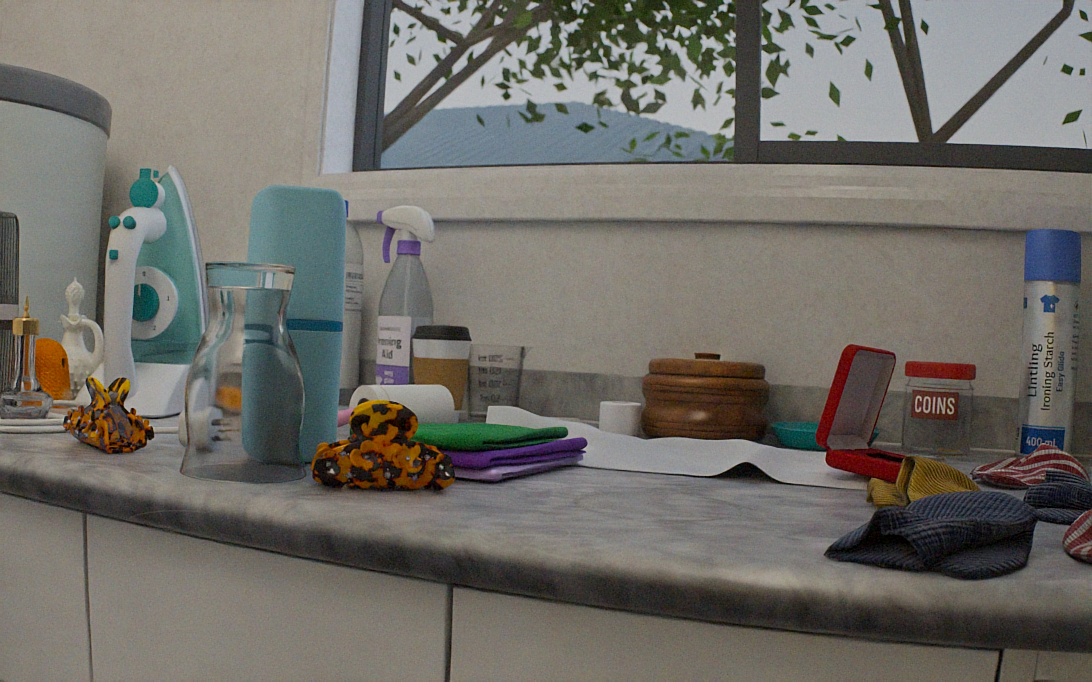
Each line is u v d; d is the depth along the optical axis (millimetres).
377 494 612
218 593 607
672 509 607
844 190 1088
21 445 706
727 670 482
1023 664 424
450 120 13523
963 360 1052
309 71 1372
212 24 1463
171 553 623
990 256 1039
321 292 722
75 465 642
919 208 1053
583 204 1209
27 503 682
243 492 587
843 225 1104
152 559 630
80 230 1268
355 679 567
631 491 674
